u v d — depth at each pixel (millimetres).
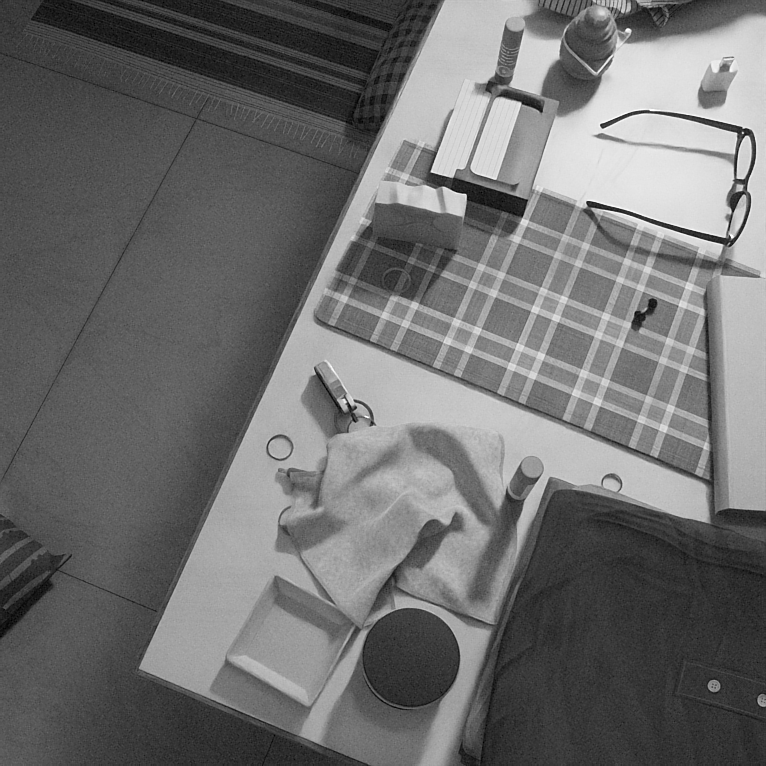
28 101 1933
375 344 950
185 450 1683
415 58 1070
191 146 1899
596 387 932
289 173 1880
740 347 919
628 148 1032
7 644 1564
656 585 785
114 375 1730
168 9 2011
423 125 1039
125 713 1530
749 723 757
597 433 916
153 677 838
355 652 848
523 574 815
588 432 921
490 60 1070
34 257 1810
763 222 1003
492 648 797
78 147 1896
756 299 936
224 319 1770
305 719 828
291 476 891
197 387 1724
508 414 926
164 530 1634
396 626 804
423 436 905
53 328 1760
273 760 1508
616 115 1047
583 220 996
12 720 1523
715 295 943
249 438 915
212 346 1752
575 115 1046
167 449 1683
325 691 836
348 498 881
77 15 2004
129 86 1947
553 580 779
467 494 897
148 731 1521
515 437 918
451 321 955
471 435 896
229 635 852
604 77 1064
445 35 1082
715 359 924
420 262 977
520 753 730
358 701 833
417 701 783
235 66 1962
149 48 1976
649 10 1064
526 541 884
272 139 1906
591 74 1037
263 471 904
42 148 1894
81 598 1592
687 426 919
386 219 952
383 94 1787
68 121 1917
